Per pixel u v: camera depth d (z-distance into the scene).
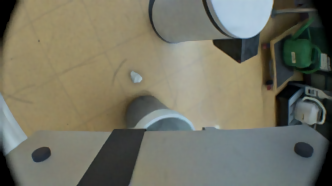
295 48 1.142
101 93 0.924
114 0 0.827
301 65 1.156
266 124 1.633
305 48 1.074
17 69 0.720
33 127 0.817
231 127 1.418
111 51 0.889
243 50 0.508
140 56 0.957
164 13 0.722
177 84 1.100
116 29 0.870
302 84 1.460
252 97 1.431
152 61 0.993
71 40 0.796
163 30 0.839
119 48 0.901
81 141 0.052
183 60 1.072
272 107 1.603
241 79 1.320
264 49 1.347
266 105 1.550
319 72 1.486
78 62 0.837
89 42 0.834
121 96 0.973
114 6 0.835
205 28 0.525
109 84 0.929
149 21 0.926
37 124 0.823
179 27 0.666
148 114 0.681
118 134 0.055
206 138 0.052
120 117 1.004
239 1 0.430
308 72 1.171
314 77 1.600
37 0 0.681
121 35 0.888
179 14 0.599
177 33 0.734
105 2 0.813
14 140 0.196
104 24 0.840
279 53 1.251
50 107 0.832
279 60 1.272
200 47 1.097
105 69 0.900
